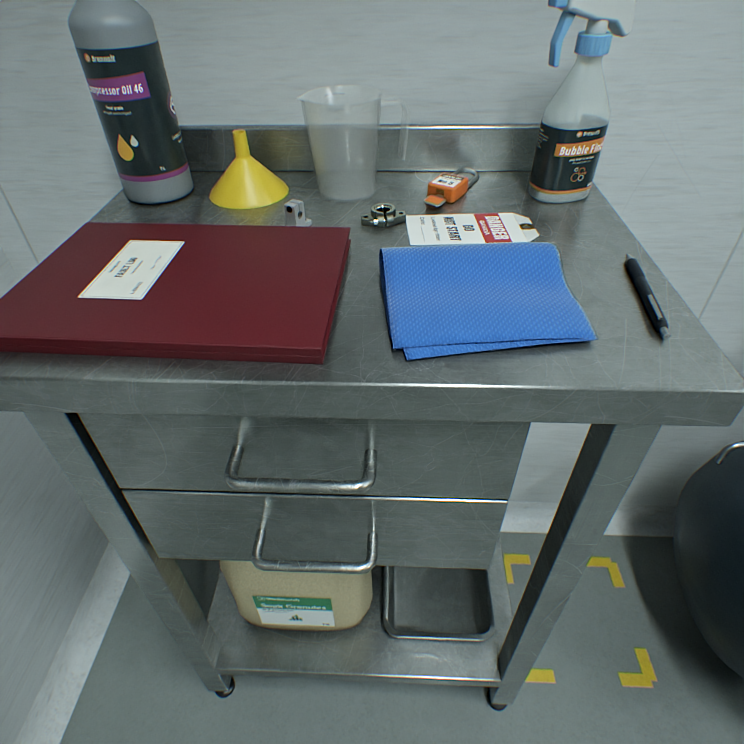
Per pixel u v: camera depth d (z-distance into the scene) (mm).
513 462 481
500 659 880
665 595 1138
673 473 1169
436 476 501
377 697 998
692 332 428
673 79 652
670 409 389
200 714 981
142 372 402
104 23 521
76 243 536
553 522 610
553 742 938
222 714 981
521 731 952
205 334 411
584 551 585
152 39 558
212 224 602
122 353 415
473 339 411
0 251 856
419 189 671
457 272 464
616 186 745
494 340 410
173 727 966
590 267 512
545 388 382
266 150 709
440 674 883
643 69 646
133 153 603
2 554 871
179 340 406
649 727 953
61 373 403
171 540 605
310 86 676
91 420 469
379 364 404
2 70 680
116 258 509
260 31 638
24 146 745
